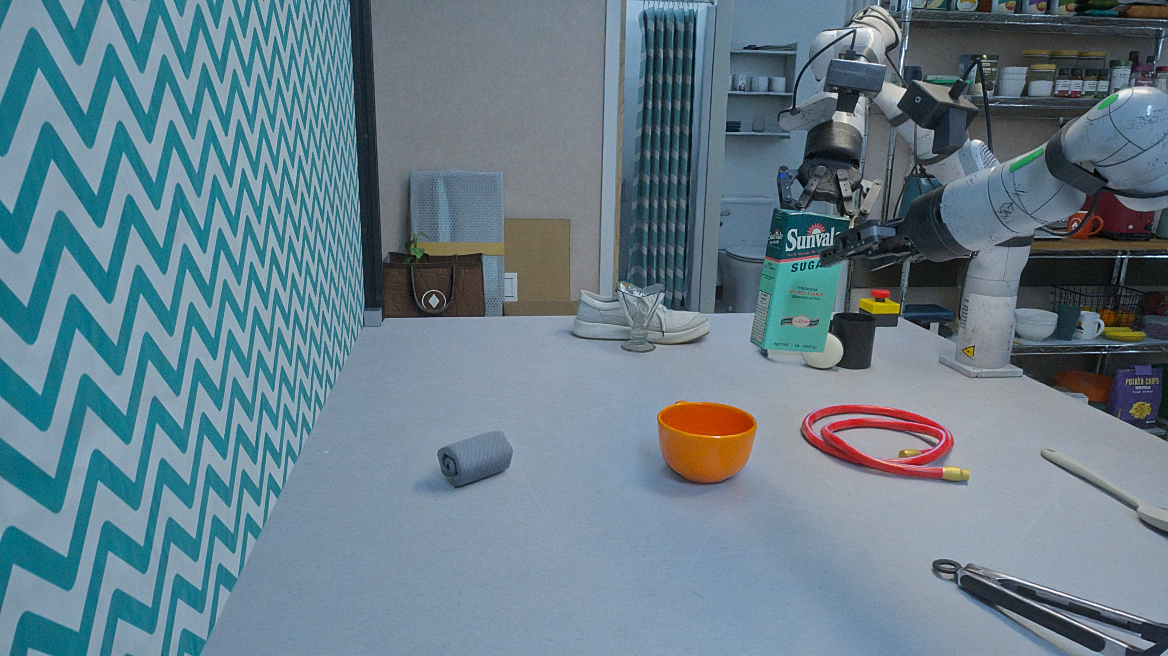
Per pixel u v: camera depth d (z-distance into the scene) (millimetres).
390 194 2985
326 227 1363
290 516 955
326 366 1341
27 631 434
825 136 1075
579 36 2925
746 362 1604
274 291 994
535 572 849
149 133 612
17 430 428
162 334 631
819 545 915
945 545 921
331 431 1212
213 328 756
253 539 881
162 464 627
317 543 896
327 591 807
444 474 1045
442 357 1594
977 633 762
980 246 804
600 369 1539
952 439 1197
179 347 667
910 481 1084
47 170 463
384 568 850
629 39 5449
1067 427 1292
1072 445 1219
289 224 1083
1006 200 751
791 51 5457
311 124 1246
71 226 490
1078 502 1034
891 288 3327
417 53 2873
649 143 4784
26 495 436
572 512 979
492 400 1359
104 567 526
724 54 4679
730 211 5673
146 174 605
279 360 1014
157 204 625
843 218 1004
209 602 732
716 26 4633
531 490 1035
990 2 2968
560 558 876
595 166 3051
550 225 3029
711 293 5040
